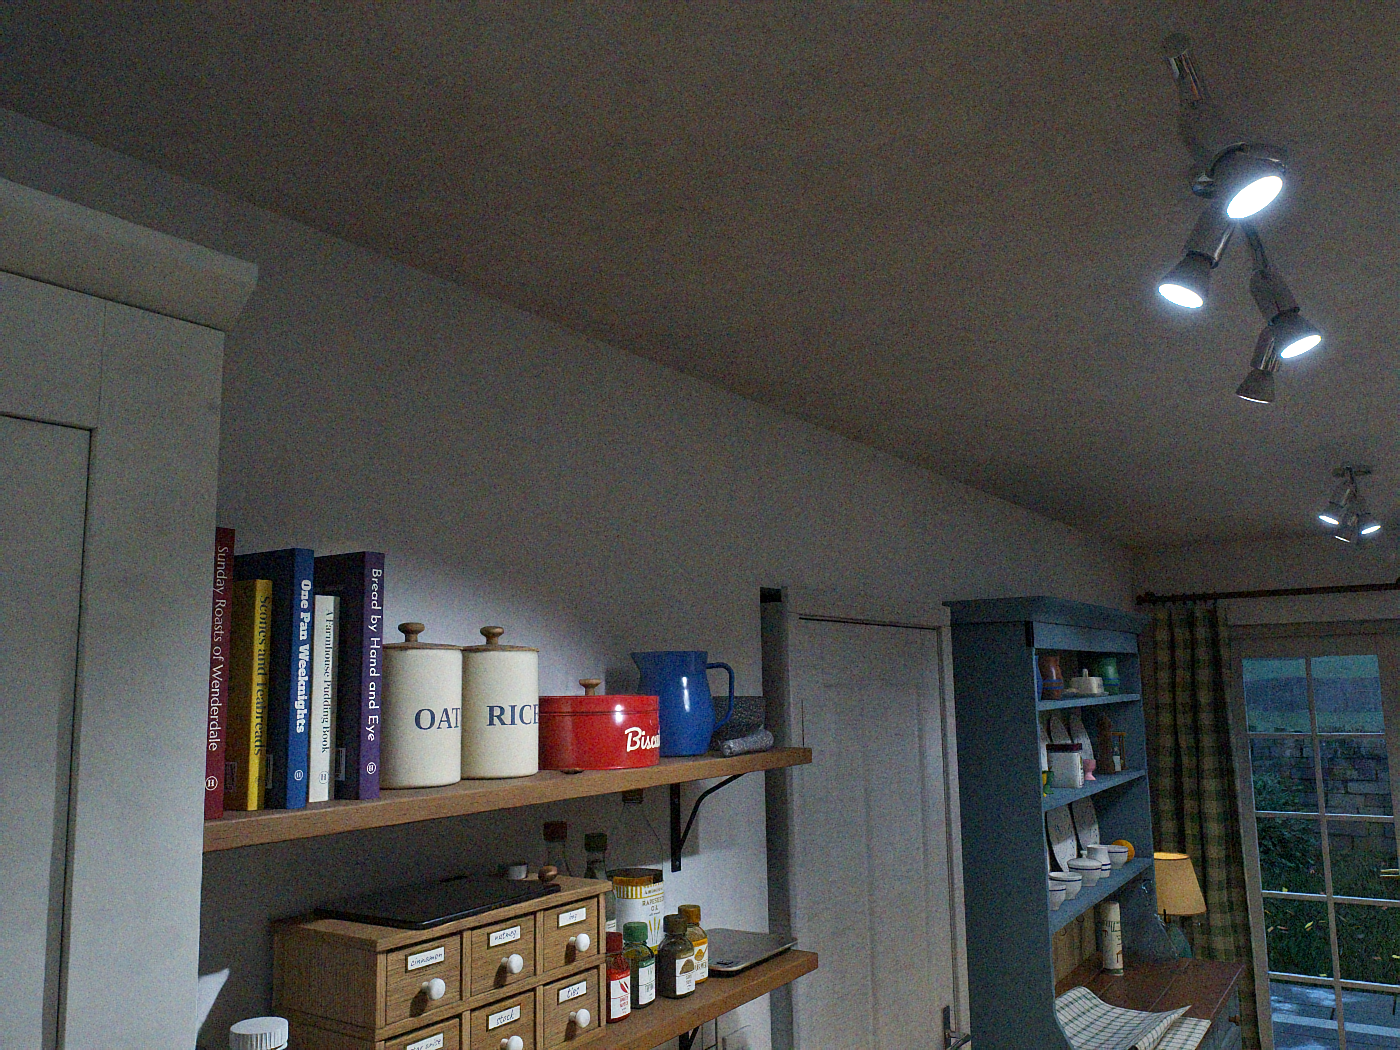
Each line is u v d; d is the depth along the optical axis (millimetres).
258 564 1051
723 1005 1492
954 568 3011
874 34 938
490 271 1465
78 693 687
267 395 1240
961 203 1278
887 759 2426
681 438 1941
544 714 1408
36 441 683
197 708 748
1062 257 1448
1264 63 989
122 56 948
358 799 1061
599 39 939
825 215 1306
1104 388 2116
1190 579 4764
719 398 2063
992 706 2827
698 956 1554
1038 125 1098
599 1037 1324
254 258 1243
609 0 885
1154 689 4795
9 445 669
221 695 939
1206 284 1065
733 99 1041
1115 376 2031
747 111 1064
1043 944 2686
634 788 1376
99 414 711
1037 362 1933
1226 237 1068
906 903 2445
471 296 1533
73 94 1007
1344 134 1122
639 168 1179
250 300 1234
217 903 1129
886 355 1878
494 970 1193
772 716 2104
